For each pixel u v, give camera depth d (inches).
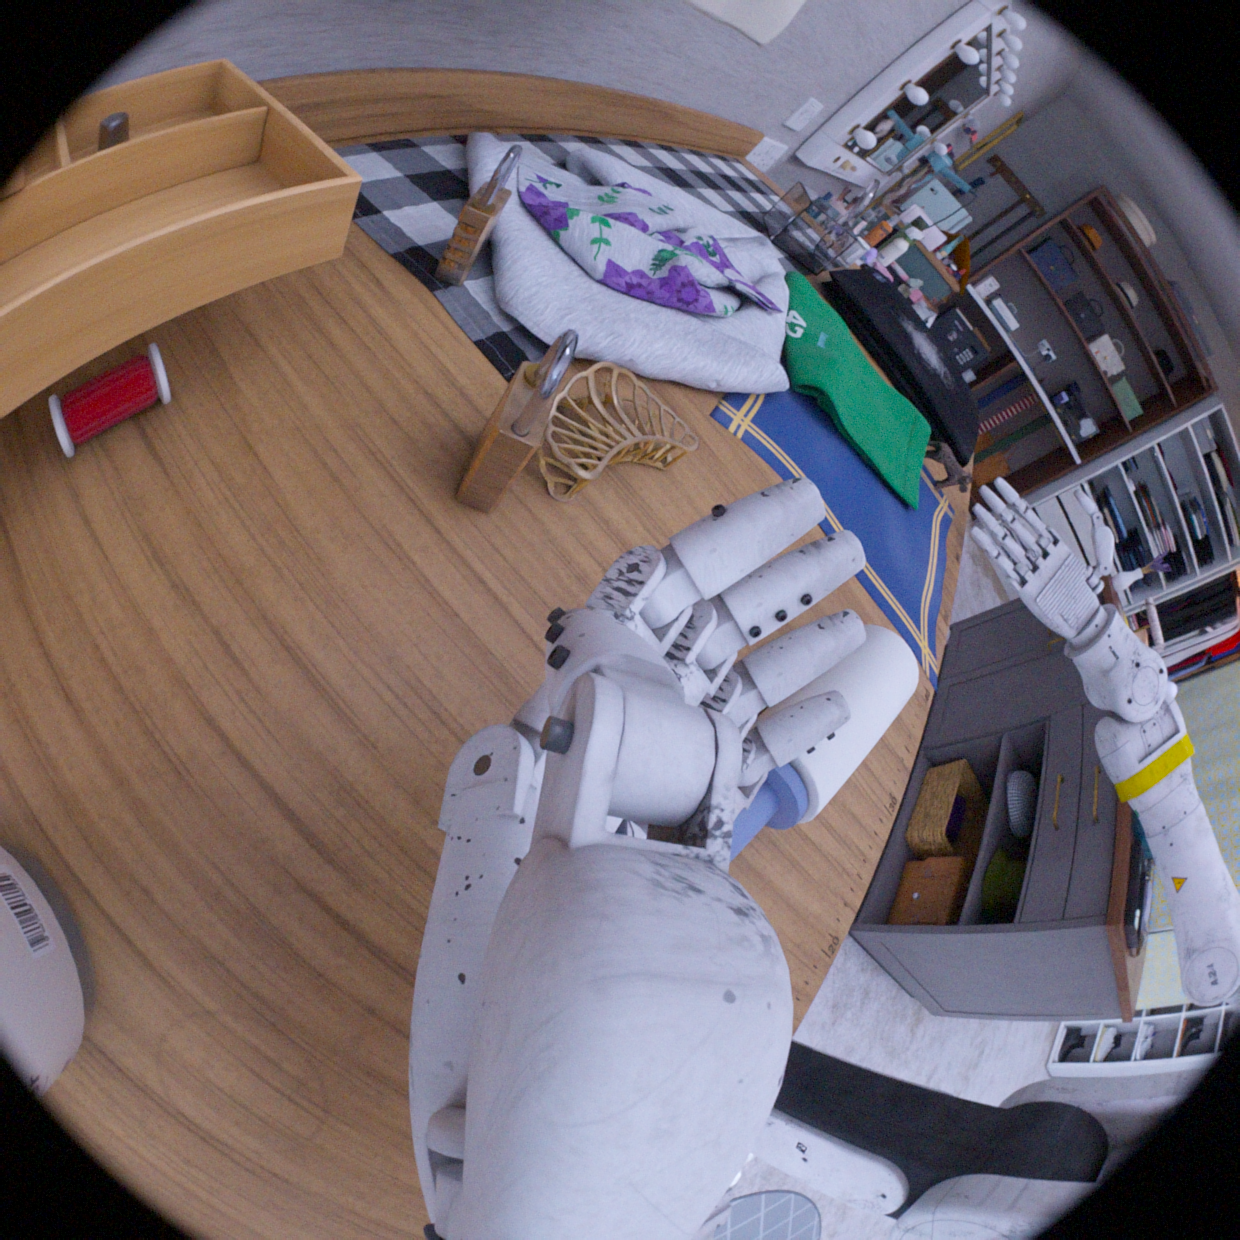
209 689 5.77
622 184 13.07
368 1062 5.08
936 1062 57.90
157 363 5.43
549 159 14.04
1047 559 16.82
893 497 16.77
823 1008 50.72
